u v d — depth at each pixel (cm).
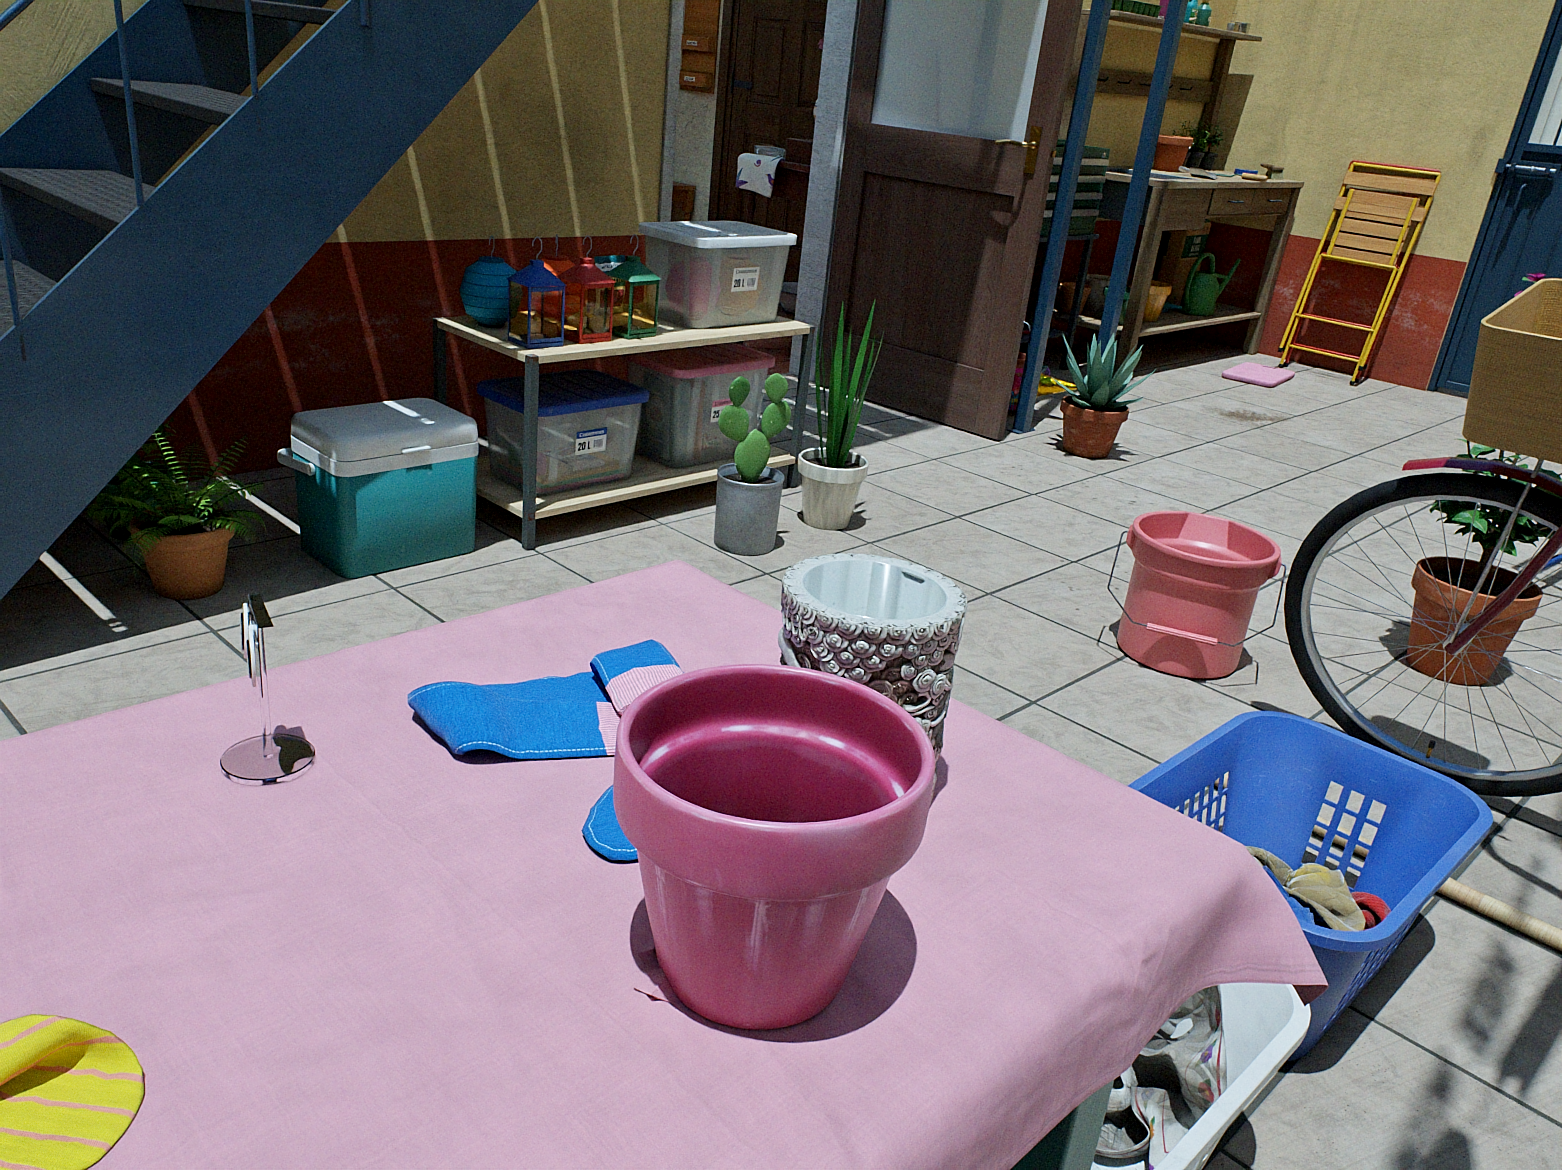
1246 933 72.4
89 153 287.3
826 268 488.5
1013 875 67.7
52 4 275.7
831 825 48.2
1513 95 557.1
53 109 279.6
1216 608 271.9
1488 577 299.2
